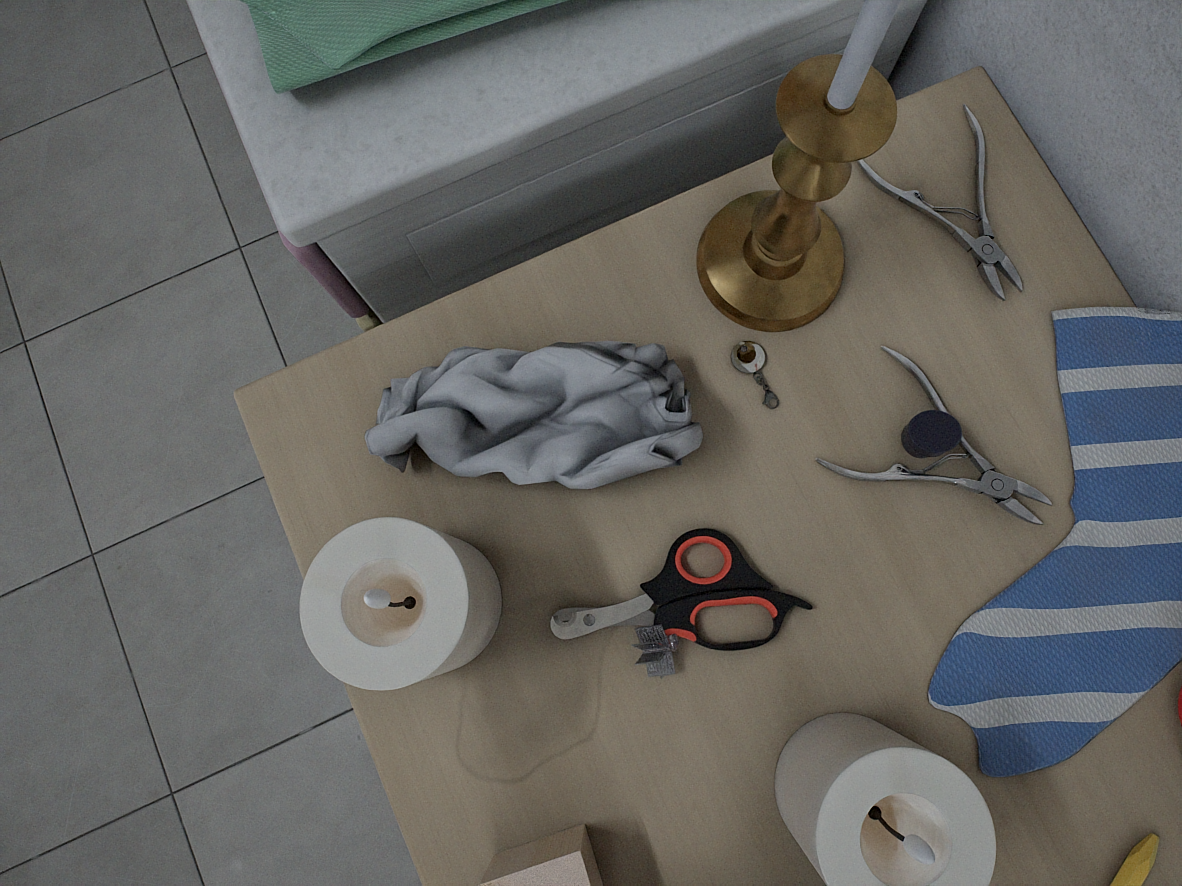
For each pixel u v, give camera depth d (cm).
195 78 150.0
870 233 49.8
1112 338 47.8
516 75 47.8
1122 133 46.1
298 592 130.3
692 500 46.5
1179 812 42.8
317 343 139.0
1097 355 47.6
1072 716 43.5
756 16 48.5
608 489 46.7
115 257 142.6
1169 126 42.9
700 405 47.7
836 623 45.0
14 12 153.6
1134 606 44.6
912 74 62.1
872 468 46.8
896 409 47.5
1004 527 46.0
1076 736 43.3
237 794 123.9
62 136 147.8
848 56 30.5
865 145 33.5
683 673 44.5
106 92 149.6
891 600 45.2
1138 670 44.0
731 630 45.0
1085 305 48.8
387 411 44.8
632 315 48.9
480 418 43.8
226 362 138.4
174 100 149.1
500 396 43.3
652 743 43.8
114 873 121.6
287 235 46.8
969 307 48.8
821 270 47.8
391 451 42.0
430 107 47.4
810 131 33.6
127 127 148.0
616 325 48.7
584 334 48.6
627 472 43.7
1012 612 44.7
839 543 45.9
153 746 125.5
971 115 51.1
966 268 49.3
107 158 146.7
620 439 44.4
